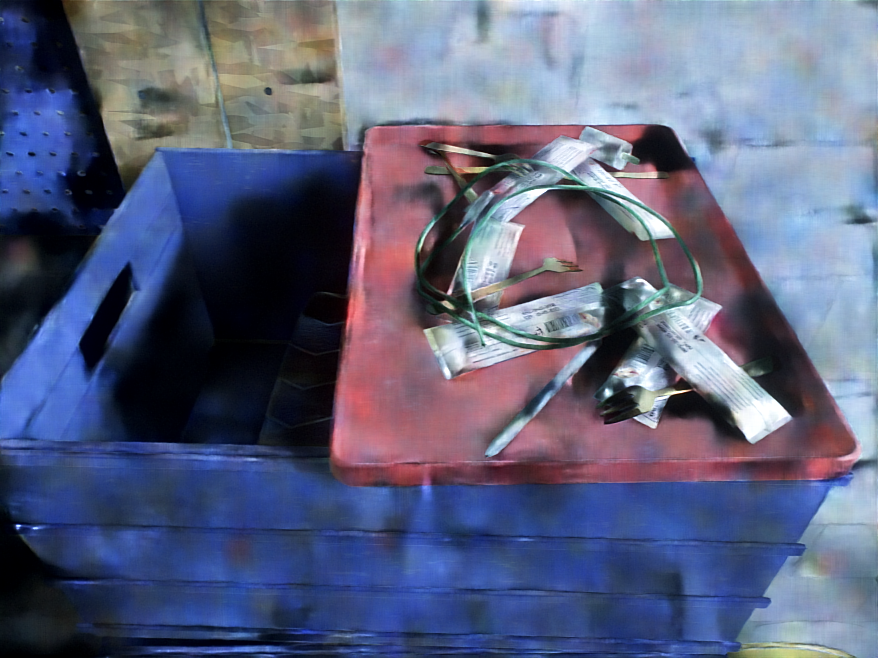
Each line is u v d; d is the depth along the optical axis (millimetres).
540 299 541
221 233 832
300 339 769
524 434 466
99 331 1048
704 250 622
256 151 762
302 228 824
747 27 752
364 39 762
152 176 738
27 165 838
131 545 540
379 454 454
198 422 839
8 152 831
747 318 555
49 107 789
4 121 801
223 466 461
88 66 728
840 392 1131
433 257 610
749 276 577
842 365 1091
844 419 451
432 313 527
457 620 607
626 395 472
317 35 718
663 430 470
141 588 574
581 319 532
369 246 625
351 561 546
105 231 647
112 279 656
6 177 849
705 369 479
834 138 837
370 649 653
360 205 638
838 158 855
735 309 563
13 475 483
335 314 808
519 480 434
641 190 698
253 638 641
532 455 454
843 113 816
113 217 664
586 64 779
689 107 812
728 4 737
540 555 533
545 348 510
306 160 765
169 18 696
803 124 826
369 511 500
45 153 827
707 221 654
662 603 567
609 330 501
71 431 590
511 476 431
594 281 589
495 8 740
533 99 806
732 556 526
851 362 1086
